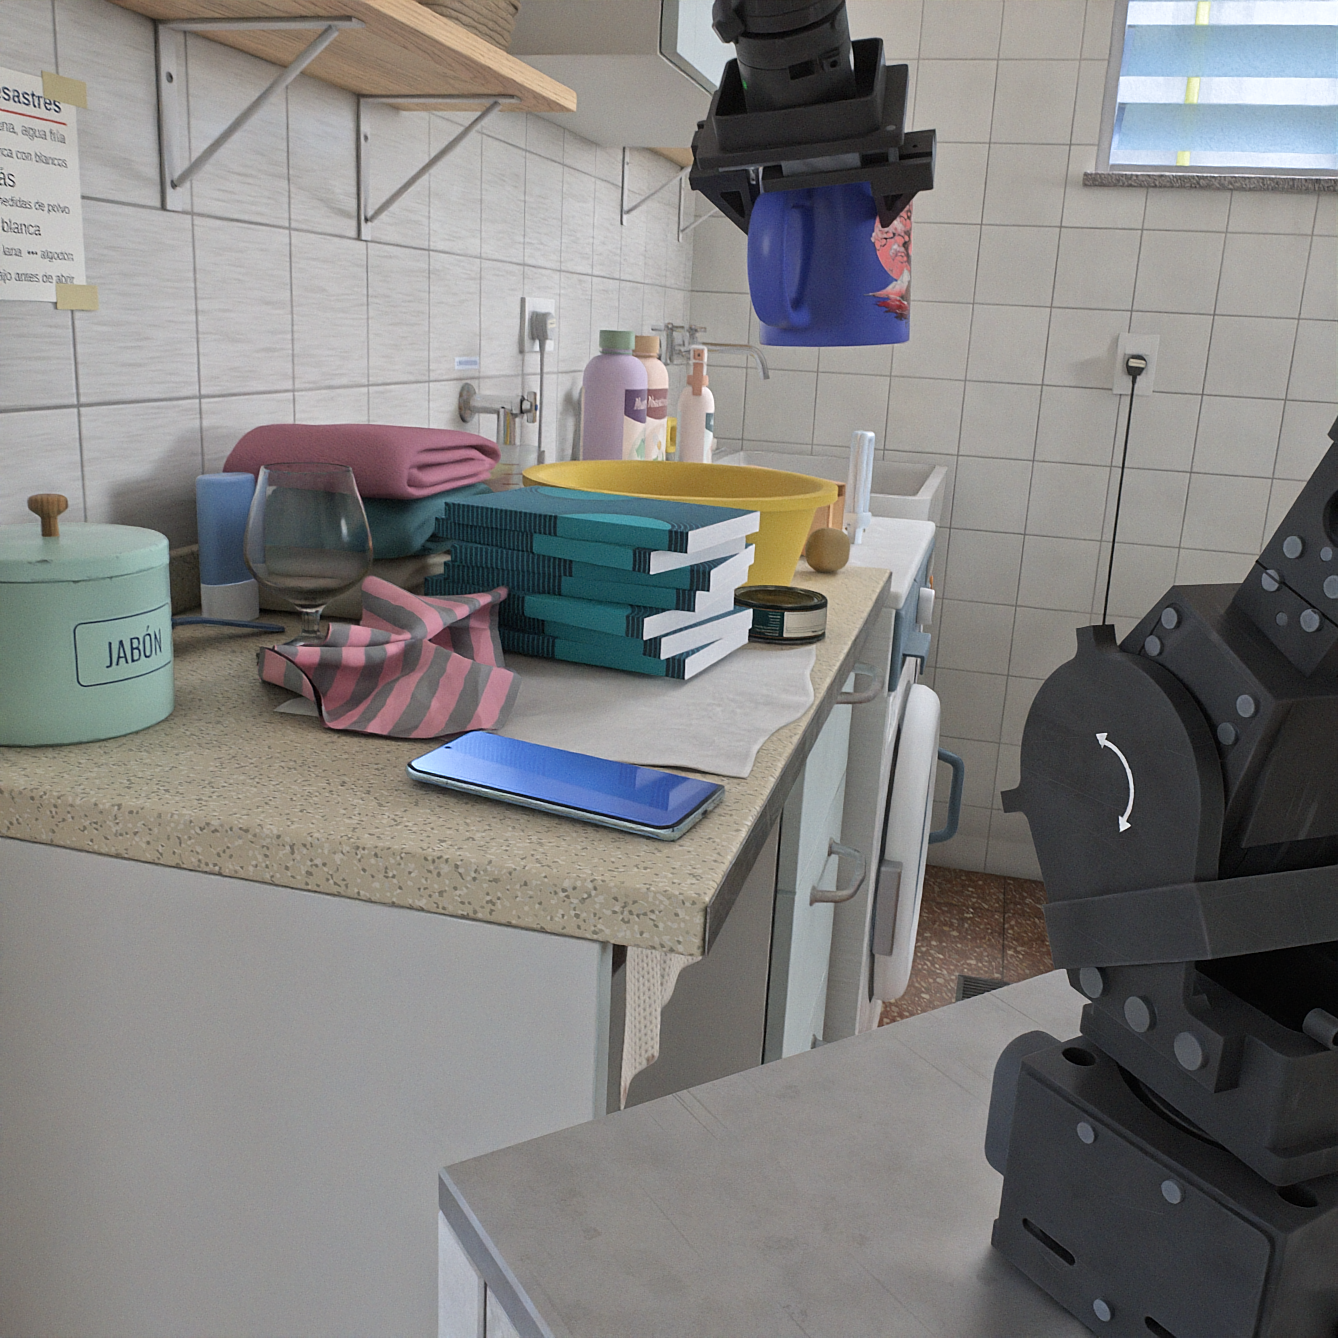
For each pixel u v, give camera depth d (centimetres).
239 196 110.0
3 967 68.4
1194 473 246.3
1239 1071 32.3
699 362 188.7
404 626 84.2
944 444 257.4
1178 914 32.7
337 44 103.0
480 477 114.4
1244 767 32.0
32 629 69.6
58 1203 71.5
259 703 81.3
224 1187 67.9
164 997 65.9
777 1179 41.3
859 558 162.1
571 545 89.9
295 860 61.7
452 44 102.3
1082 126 237.3
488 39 118.4
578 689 87.7
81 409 94.2
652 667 90.0
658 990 87.6
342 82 120.3
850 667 105.8
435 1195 64.3
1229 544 247.7
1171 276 239.3
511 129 165.2
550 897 58.4
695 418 190.7
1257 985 38.7
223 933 63.9
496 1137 62.4
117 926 65.6
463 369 159.1
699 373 188.7
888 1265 37.7
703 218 247.5
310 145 119.9
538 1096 61.2
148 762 69.9
